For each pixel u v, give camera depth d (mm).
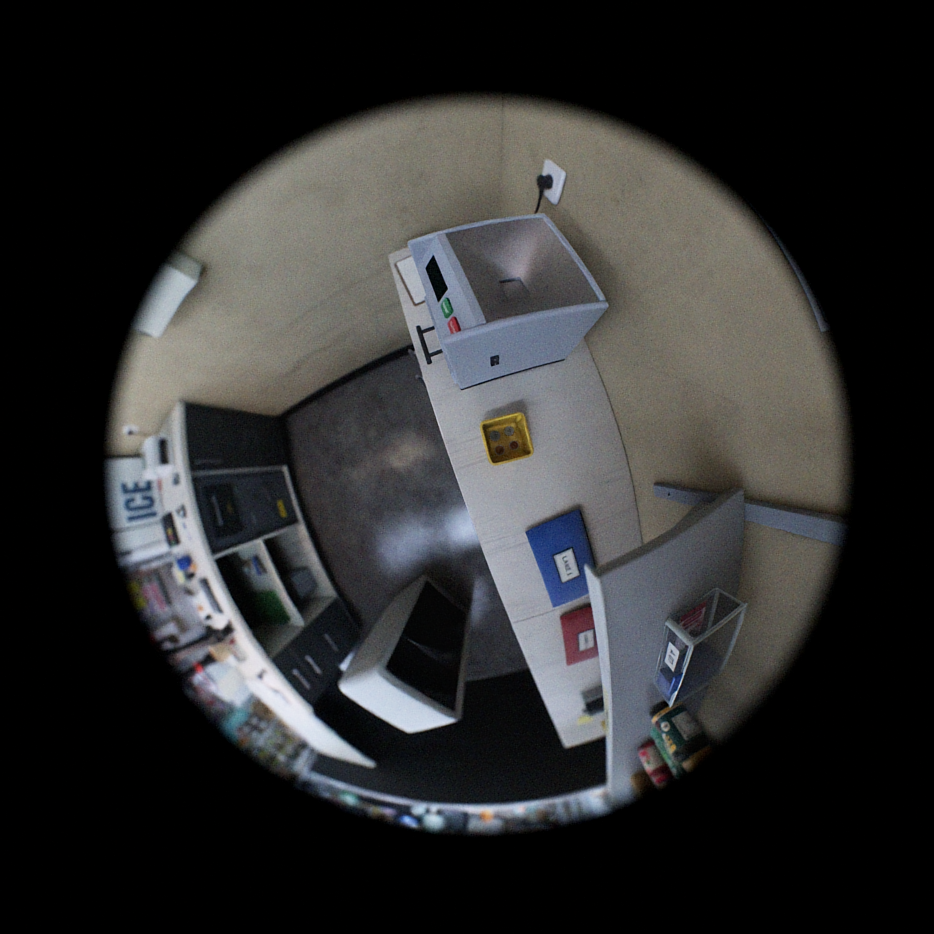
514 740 808
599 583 184
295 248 370
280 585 959
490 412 499
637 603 186
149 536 473
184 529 548
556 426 496
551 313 258
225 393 758
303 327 725
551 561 485
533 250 290
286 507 1260
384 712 593
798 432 95
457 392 499
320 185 224
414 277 481
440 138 201
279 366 867
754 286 86
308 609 1195
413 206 408
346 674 660
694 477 287
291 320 647
